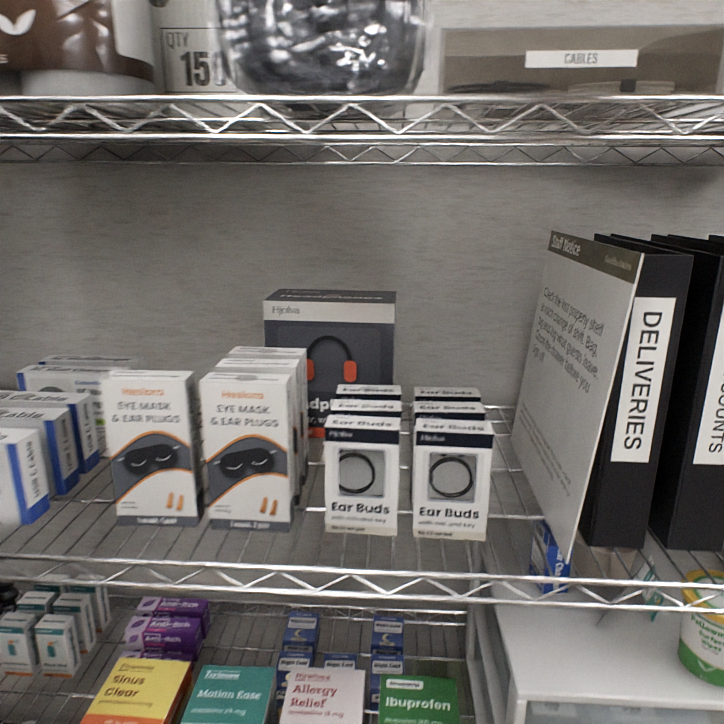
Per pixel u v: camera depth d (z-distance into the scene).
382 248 0.902
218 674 0.753
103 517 1.076
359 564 1.074
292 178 0.879
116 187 0.899
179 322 0.957
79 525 1.084
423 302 0.923
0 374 1.003
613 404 0.531
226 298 0.940
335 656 0.917
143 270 0.935
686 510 0.558
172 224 0.910
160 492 0.593
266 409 0.557
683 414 0.544
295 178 0.879
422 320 0.932
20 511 0.603
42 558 0.554
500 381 0.954
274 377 0.568
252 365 0.606
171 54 0.610
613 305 0.508
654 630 0.675
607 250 0.536
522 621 0.688
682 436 0.544
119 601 1.130
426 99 0.417
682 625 0.618
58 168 0.895
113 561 0.551
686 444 0.538
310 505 1.043
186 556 1.090
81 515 1.077
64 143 0.868
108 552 1.098
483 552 0.820
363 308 0.763
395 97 0.418
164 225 0.911
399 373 0.960
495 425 0.978
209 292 0.939
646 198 0.859
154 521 0.604
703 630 0.586
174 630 0.943
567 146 0.830
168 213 0.906
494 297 0.914
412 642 1.118
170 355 0.975
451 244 0.894
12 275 0.950
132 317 0.959
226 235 0.910
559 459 0.602
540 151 0.848
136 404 0.565
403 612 1.080
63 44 0.470
